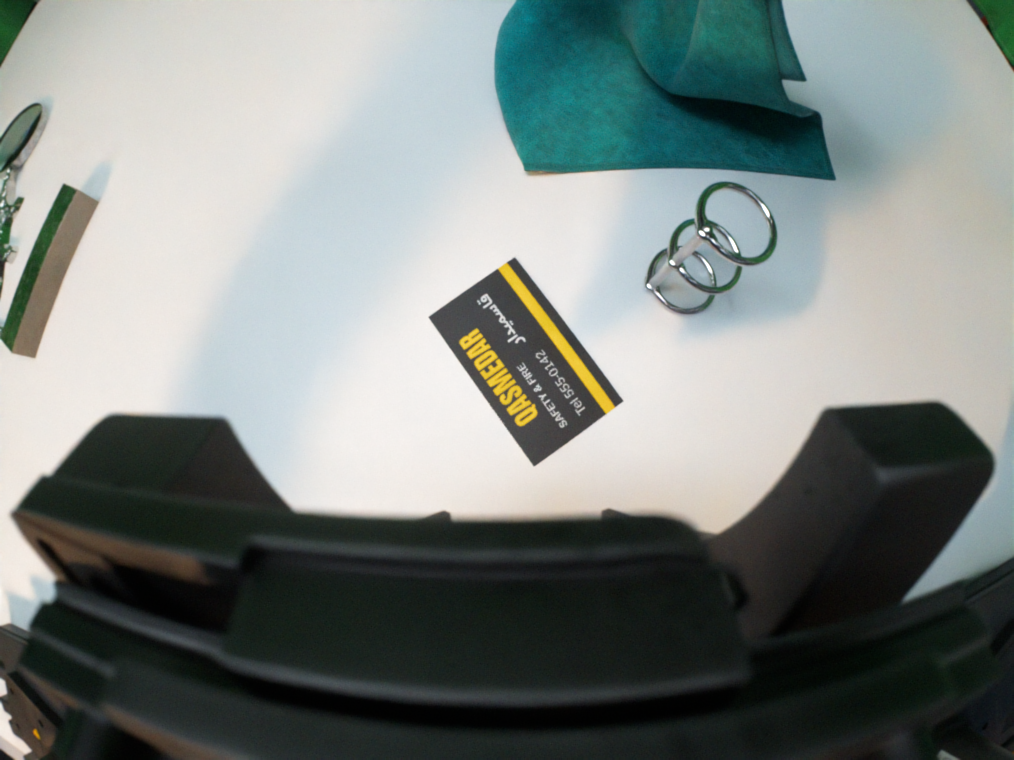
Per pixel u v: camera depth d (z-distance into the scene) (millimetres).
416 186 242
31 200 266
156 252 246
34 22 335
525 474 220
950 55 252
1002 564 194
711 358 224
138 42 284
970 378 214
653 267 226
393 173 244
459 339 228
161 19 287
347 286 236
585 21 224
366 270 236
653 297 229
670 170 238
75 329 243
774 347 223
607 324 228
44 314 241
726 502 214
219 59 269
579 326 228
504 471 220
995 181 232
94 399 235
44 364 241
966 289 222
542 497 218
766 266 229
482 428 223
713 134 238
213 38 274
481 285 232
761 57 162
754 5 141
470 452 222
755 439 217
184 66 271
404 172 244
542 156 233
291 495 222
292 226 242
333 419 227
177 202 250
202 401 231
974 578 195
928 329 220
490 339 228
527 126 233
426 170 243
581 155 237
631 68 246
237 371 232
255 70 263
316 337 233
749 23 151
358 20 265
